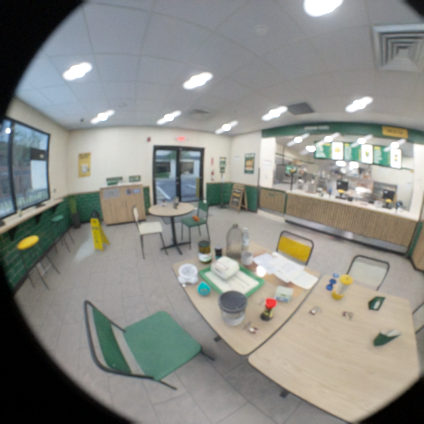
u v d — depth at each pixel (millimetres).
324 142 4206
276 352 267
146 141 3099
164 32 413
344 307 421
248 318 460
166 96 1708
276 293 574
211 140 4599
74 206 1515
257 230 3248
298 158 7730
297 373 151
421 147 951
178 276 691
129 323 554
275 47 767
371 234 2012
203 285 586
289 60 942
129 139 2707
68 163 1347
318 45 582
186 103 2141
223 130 4322
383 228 1789
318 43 556
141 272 1350
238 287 671
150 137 3122
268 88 1666
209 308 501
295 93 1683
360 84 883
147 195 3431
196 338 685
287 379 134
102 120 1656
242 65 1137
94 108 1068
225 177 5319
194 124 3534
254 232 3131
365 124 1845
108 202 2209
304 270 810
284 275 776
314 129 2810
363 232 2168
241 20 435
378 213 1899
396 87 513
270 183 4770
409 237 1241
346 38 349
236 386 260
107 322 215
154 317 514
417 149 1134
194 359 459
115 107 1429
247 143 4547
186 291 586
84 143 1649
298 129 3134
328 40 469
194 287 630
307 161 8746
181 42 616
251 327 408
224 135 4916
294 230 3275
